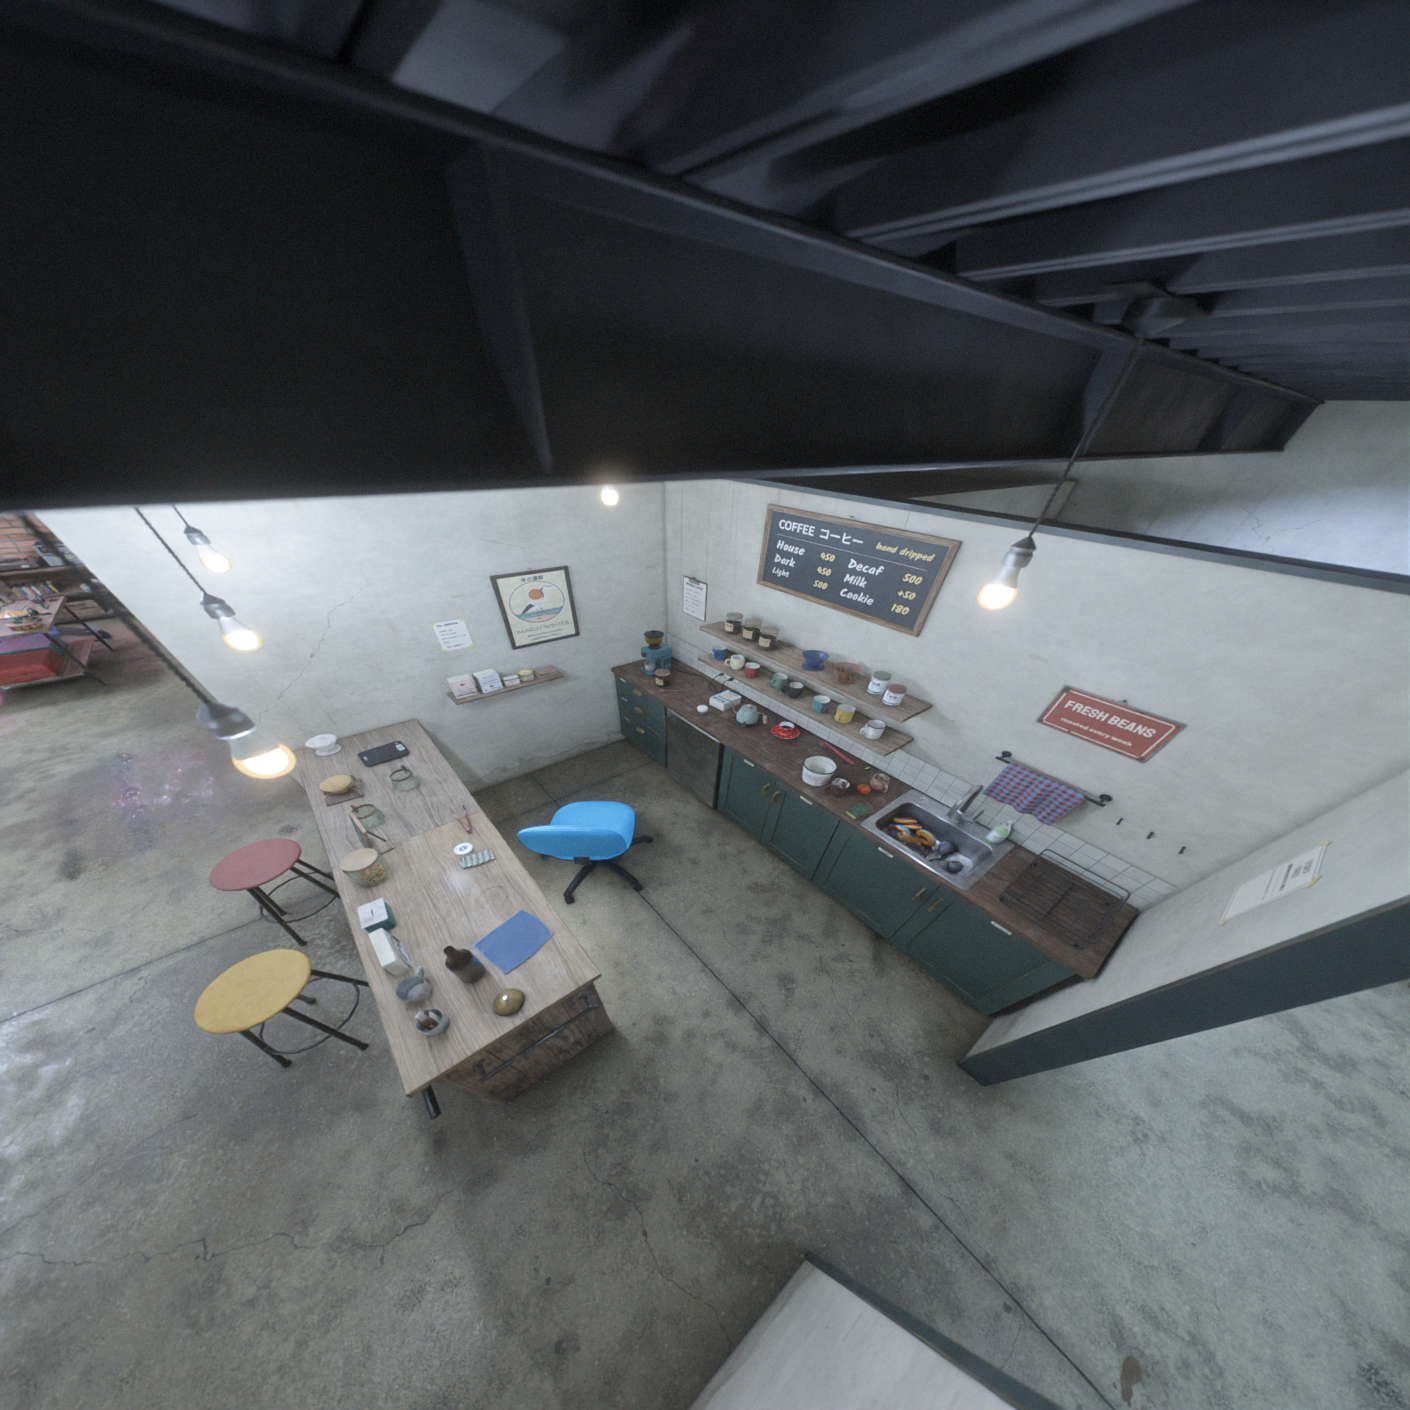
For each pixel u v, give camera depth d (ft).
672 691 10.101
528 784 11.133
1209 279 1.751
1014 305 2.056
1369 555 7.521
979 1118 6.116
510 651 9.098
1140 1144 5.956
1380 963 2.757
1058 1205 5.461
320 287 1.059
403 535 6.872
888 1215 5.340
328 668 7.401
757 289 1.603
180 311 0.973
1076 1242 5.219
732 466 1.835
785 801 8.237
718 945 7.960
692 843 9.809
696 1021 6.958
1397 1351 4.677
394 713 8.509
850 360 1.998
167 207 0.894
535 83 1.163
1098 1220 5.370
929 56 0.718
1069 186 1.088
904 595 6.279
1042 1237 5.241
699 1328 4.634
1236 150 0.921
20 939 7.597
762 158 1.027
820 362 1.920
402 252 1.097
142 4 0.671
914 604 6.235
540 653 9.527
